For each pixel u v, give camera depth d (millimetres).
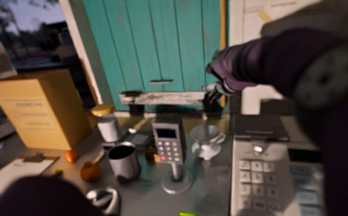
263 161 429
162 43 896
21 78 939
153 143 762
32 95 772
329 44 154
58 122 819
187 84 961
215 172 648
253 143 470
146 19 863
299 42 183
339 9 531
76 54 3729
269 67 213
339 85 117
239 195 384
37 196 159
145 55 950
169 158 559
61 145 885
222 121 963
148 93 1034
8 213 144
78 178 706
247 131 512
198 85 946
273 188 377
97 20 934
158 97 1028
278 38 219
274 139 473
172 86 991
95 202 542
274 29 599
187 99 983
